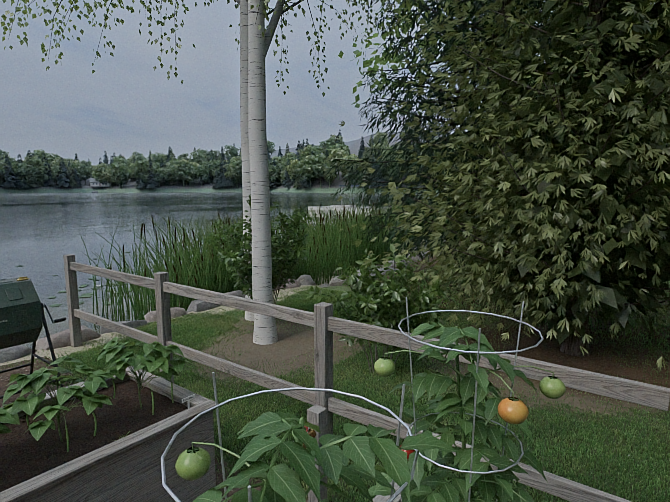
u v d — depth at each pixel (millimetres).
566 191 4233
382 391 4001
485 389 1024
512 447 1235
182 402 2607
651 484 2733
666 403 1822
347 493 2666
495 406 1165
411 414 1457
